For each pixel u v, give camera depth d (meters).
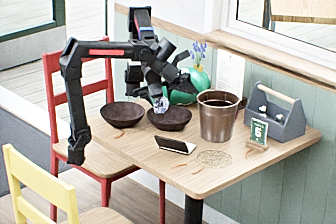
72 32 6.105
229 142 2.834
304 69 2.925
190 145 2.781
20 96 4.947
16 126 4.540
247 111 2.944
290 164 3.178
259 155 2.749
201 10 3.312
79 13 6.556
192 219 3.075
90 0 6.909
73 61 2.455
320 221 3.146
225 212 3.565
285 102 3.102
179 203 3.798
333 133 2.967
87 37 6.010
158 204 3.815
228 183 2.588
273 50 3.105
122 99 3.903
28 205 2.543
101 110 2.950
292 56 3.049
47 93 3.327
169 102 3.042
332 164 3.017
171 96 3.026
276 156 2.749
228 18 3.295
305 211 3.191
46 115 4.691
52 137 3.401
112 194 3.887
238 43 3.167
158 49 2.583
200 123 2.837
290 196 3.230
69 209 2.301
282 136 2.827
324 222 3.132
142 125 2.940
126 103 3.016
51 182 2.335
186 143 2.795
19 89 5.048
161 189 3.511
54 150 3.421
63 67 2.470
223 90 2.878
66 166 4.127
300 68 2.935
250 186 3.392
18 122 4.590
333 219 3.091
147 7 2.890
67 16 6.471
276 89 3.118
